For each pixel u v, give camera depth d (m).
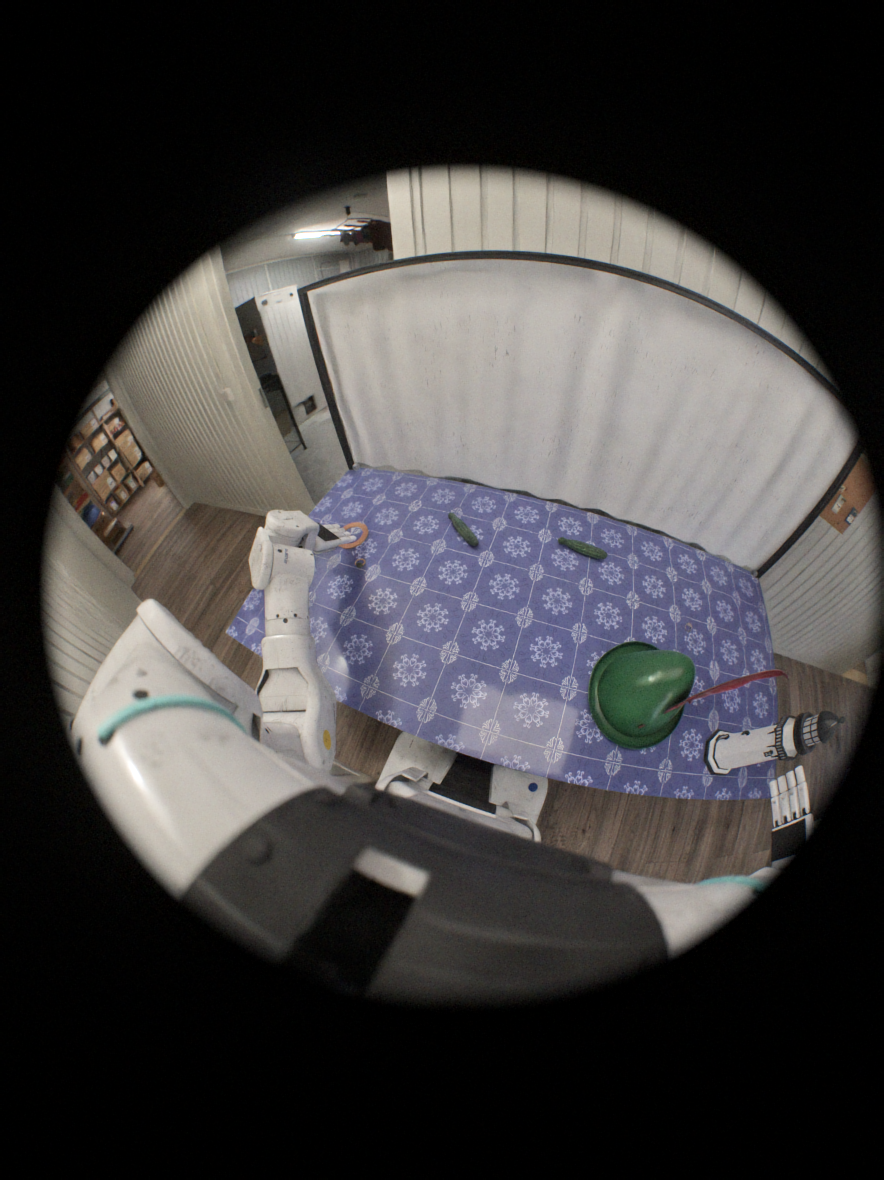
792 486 0.414
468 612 0.644
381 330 0.539
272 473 1.527
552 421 0.628
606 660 0.564
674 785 0.409
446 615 0.641
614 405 0.537
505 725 0.512
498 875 0.056
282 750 0.257
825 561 0.640
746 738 0.341
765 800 0.760
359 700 0.542
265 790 0.060
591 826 0.917
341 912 0.097
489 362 0.554
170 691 0.074
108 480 2.167
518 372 0.559
